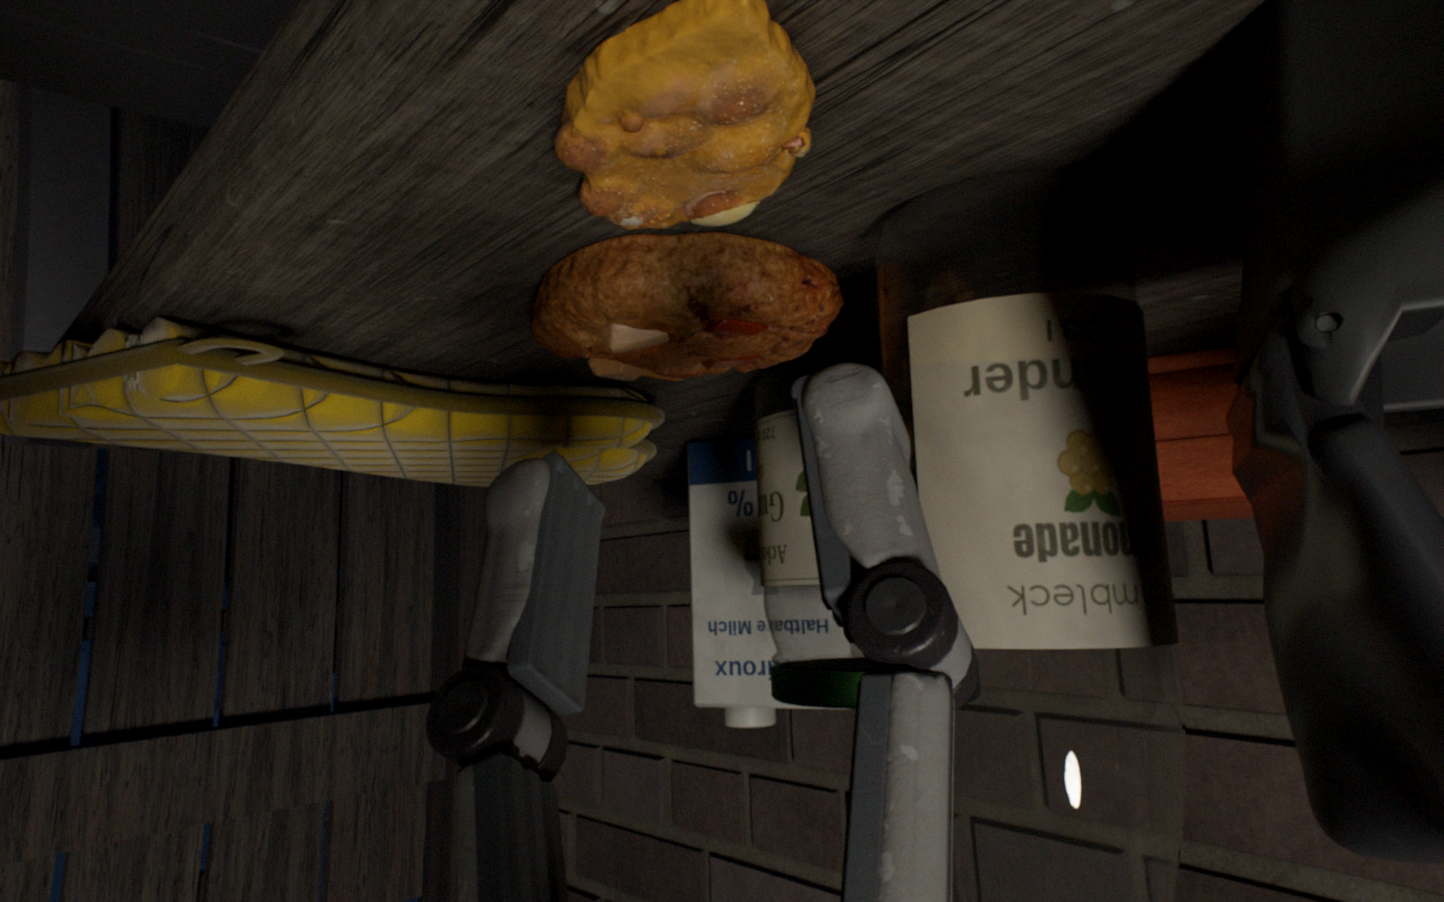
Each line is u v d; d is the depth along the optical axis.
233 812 1.078
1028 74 0.184
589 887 1.134
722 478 0.580
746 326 0.267
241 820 1.118
